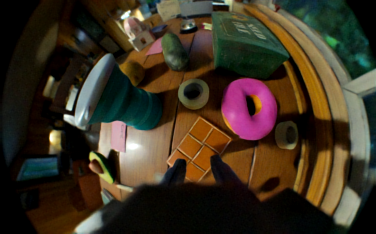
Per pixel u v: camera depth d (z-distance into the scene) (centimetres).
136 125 11.0
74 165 49.1
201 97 12.0
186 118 13.7
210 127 11.9
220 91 13.7
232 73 13.4
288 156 8.9
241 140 11.5
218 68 12.8
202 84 12.4
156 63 18.2
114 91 5.2
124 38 116.9
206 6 17.3
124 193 12.2
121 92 6.1
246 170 10.3
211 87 14.1
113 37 100.8
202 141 11.7
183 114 13.9
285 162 8.9
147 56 20.1
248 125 8.4
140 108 9.9
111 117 6.2
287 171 8.3
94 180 59.0
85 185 40.7
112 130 16.0
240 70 12.1
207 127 12.0
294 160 8.3
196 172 10.8
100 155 12.2
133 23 12.2
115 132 15.6
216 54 10.5
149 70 18.0
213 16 9.8
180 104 14.4
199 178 10.5
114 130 15.8
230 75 14.1
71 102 24.2
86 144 125.0
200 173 10.7
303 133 9.5
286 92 11.3
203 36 18.4
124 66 11.4
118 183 13.0
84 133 137.4
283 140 8.4
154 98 12.7
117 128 15.7
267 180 9.0
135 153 13.8
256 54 7.9
